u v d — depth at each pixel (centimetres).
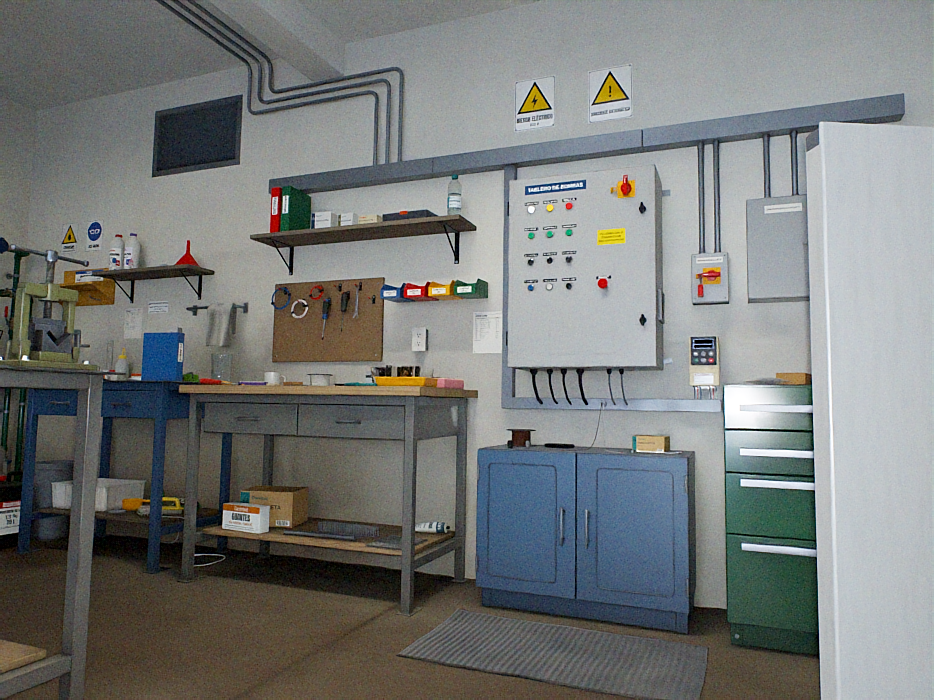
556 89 309.5
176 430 378.1
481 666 202.4
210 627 234.6
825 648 123.5
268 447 344.9
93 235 416.2
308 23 325.9
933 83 252.7
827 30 268.2
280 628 234.7
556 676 196.0
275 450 351.5
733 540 224.2
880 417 124.6
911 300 127.0
